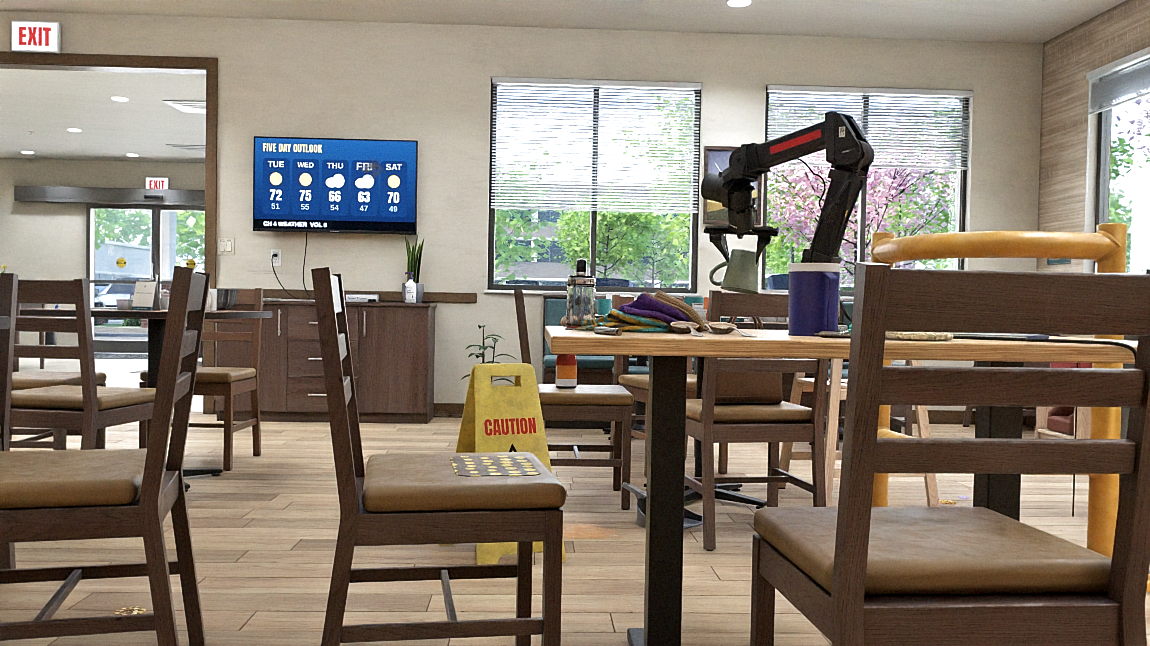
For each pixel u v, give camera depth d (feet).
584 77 22.545
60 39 21.948
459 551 10.360
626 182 22.621
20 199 45.065
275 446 17.568
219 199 22.250
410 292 21.224
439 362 22.557
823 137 6.821
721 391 11.228
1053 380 4.158
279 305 21.006
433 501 5.948
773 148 7.056
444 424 21.232
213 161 22.173
